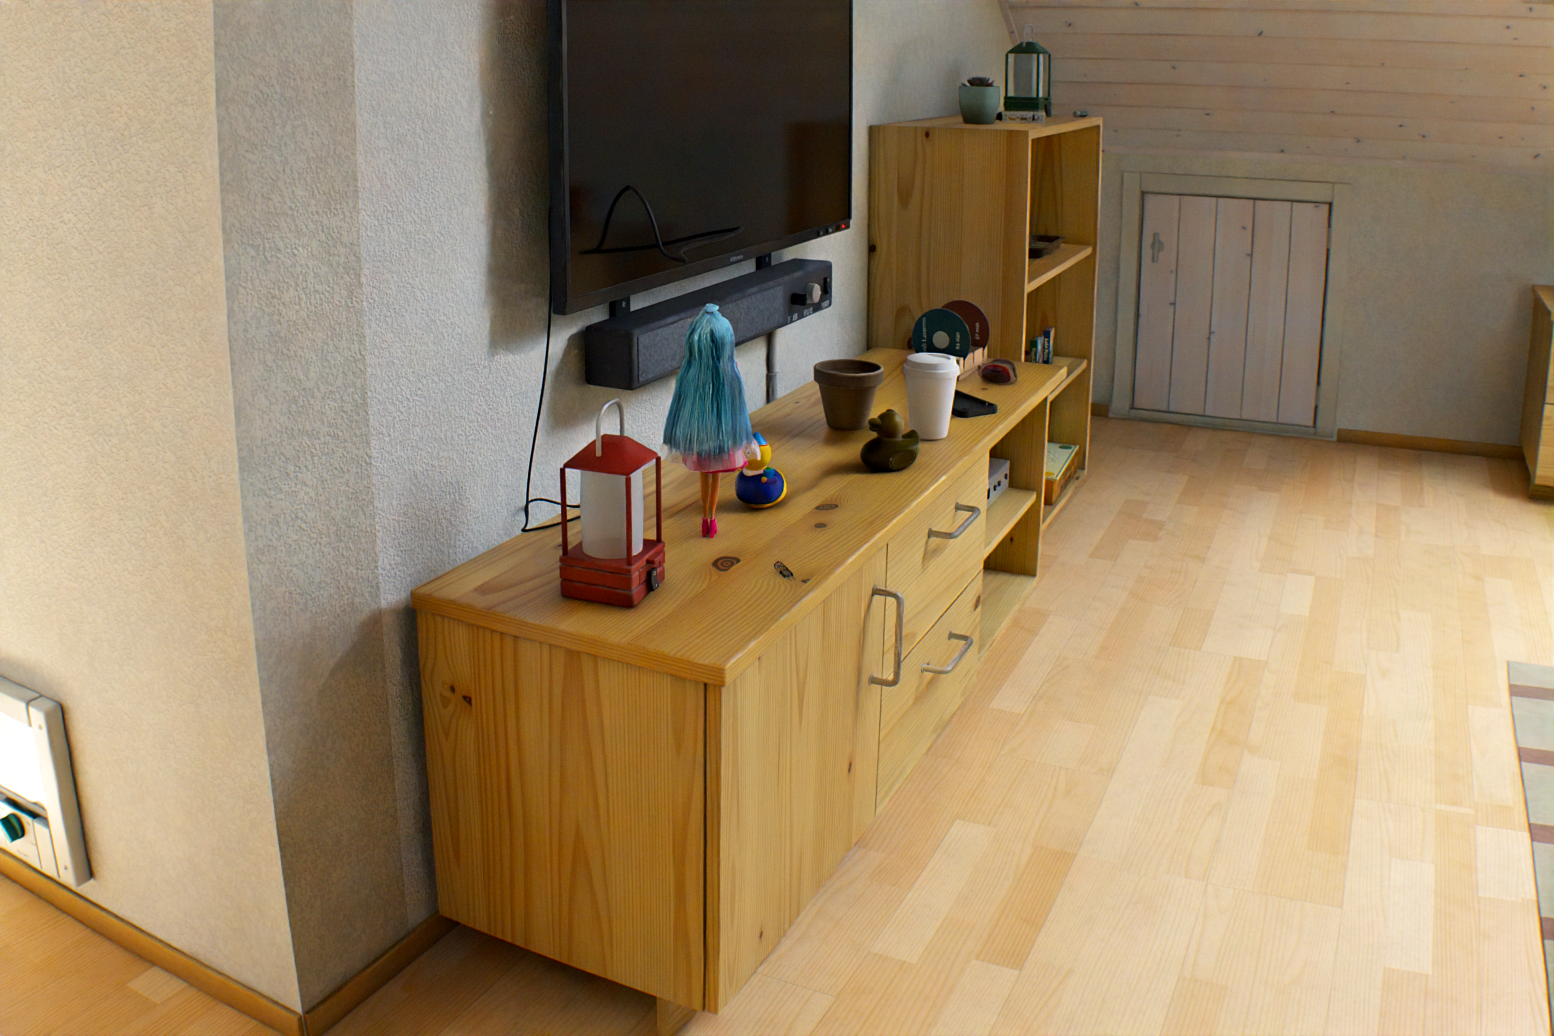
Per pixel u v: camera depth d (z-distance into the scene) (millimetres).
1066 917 1668
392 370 1525
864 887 1765
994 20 3546
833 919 1694
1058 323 3354
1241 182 3838
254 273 1327
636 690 1391
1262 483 3449
